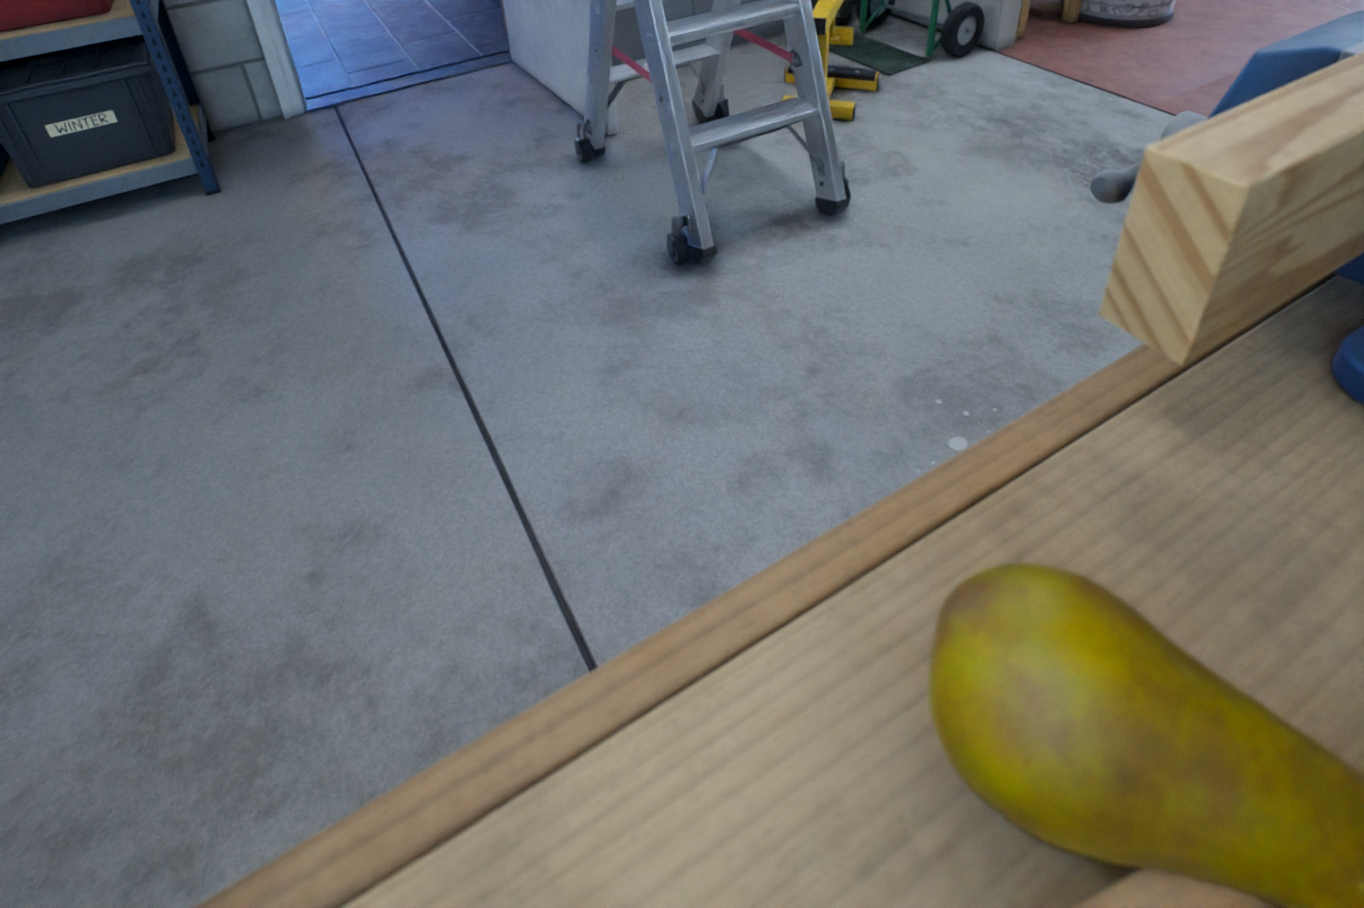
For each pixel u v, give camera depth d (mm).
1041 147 2269
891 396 1483
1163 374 339
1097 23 3068
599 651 1107
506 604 1177
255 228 2156
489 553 1252
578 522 1290
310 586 1222
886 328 1647
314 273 1953
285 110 2781
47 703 1094
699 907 196
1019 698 184
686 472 1362
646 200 2152
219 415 1552
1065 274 1763
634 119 2602
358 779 989
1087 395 331
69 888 912
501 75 3015
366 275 1931
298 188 2338
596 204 2151
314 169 2438
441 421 1501
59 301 1918
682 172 1806
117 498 1392
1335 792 173
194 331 1785
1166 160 242
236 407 1568
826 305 1723
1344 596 252
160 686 1105
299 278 1938
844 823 209
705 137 1827
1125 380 337
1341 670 234
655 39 1742
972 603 205
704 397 1511
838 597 263
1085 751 176
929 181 2145
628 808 215
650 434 1440
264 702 1077
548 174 2314
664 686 242
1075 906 192
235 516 1343
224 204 2283
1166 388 332
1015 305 1684
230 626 1174
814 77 1907
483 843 210
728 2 2177
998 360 1547
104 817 971
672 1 2894
